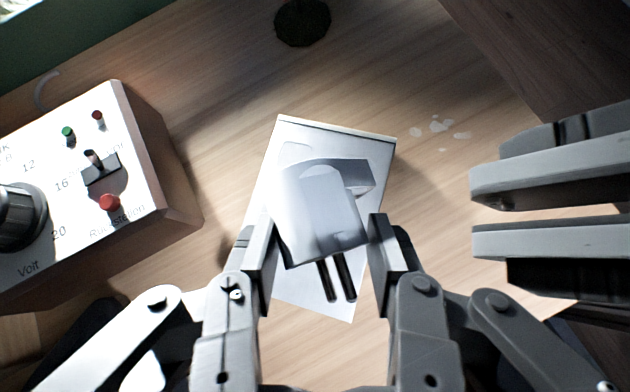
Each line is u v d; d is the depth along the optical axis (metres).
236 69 0.296
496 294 0.078
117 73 0.316
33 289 0.204
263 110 0.281
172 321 0.077
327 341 0.226
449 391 0.053
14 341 0.238
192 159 0.279
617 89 1.030
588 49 1.078
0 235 0.189
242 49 0.301
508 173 0.058
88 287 0.248
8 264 0.203
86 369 0.063
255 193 0.236
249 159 0.271
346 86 0.275
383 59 0.276
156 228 0.211
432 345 0.061
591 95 1.037
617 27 1.083
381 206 0.244
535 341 0.067
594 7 1.113
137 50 0.319
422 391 0.053
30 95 0.325
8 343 0.234
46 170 0.217
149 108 0.264
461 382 0.055
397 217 0.241
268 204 0.118
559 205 0.066
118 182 0.207
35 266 0.200
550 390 0.060
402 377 0.056
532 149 0.059
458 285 0.223
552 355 0.064
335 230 0.107
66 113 0.227
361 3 0.294
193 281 0.251
